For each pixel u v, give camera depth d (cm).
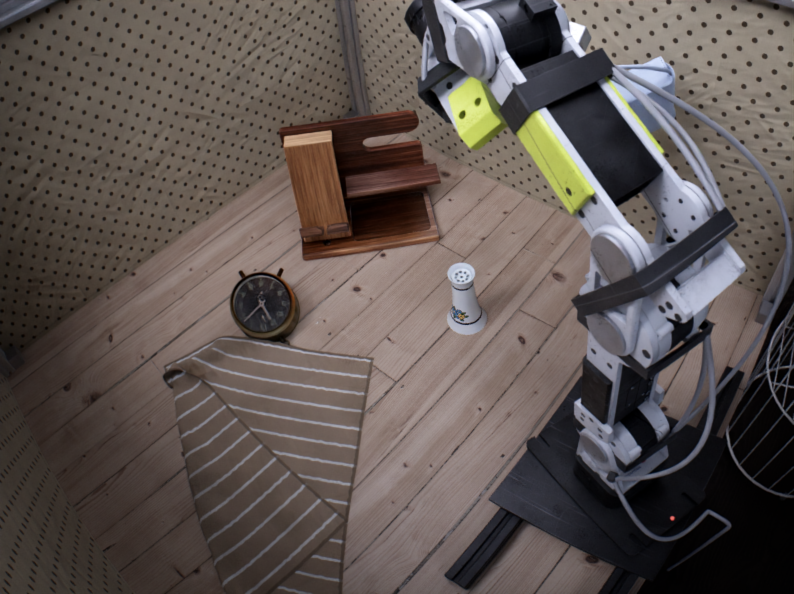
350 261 90.8
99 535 35.4
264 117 102.6
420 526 52.3
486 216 103.2
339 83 119.0
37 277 60.5
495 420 67.8
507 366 76.0
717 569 100.3
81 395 54.6
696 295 34.4
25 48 56.6
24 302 57.7
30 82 58.1
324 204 92.1
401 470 59.3
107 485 43.5
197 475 50.2
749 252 86.0
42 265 61.6
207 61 87.9
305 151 90.5
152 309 73.5
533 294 88.3
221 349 69.7
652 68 68.5
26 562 14.2
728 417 68.4
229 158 96.7
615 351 39.2
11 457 31.0
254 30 95.6
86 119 68.1
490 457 62.6
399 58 112.0
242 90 96.3
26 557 15.1
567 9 85.6
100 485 42.9
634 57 82.8
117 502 41.8
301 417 63.6
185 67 84.0
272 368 69.7
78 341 62.9
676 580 98.5
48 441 44.6
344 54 117.2
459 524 53.3
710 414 40.7
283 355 71.8
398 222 99.3
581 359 77.7
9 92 54.9
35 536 20.7
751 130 77.3
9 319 54.3
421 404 68.9
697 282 35.1
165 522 42.5
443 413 68.0
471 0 48.9
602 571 48.3
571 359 77.7
